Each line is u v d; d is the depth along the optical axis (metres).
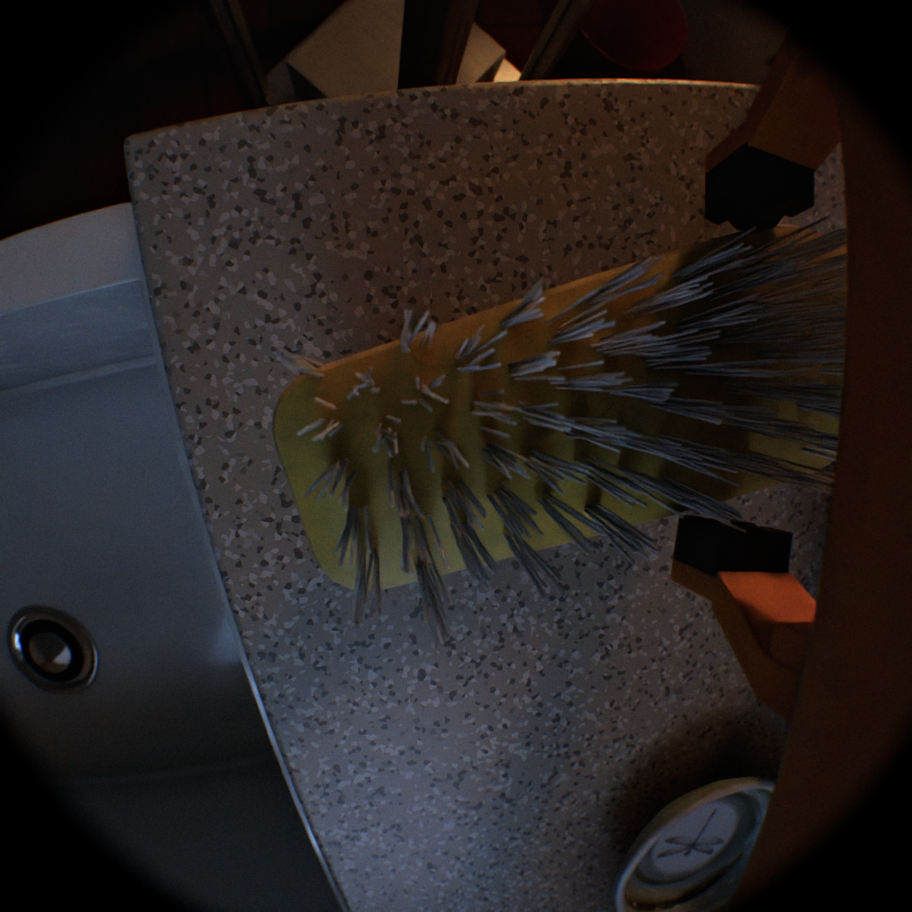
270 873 0.310
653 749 0.191
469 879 0.188
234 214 0.134
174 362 0.138
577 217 0.151
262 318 0.140
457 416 0.094
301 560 0.154
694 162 0.154
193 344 0.138
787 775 0.055
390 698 0.167
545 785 0.185
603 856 0.198
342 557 0.073
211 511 0.146
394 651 0.164
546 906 0.199
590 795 0.190
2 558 0.361
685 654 0.186
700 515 0.176
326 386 0.089
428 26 0.323
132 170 0.127
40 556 0.367
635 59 0.932
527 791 0.184
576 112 0.145
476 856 0.186
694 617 0.183
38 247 0.157
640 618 0.179
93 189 0.864
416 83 0.404
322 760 0.167
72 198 0.859
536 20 0.953
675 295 0.078
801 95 0.075
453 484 0.091
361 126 0.136
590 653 0.178
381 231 0.142
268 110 0.131
